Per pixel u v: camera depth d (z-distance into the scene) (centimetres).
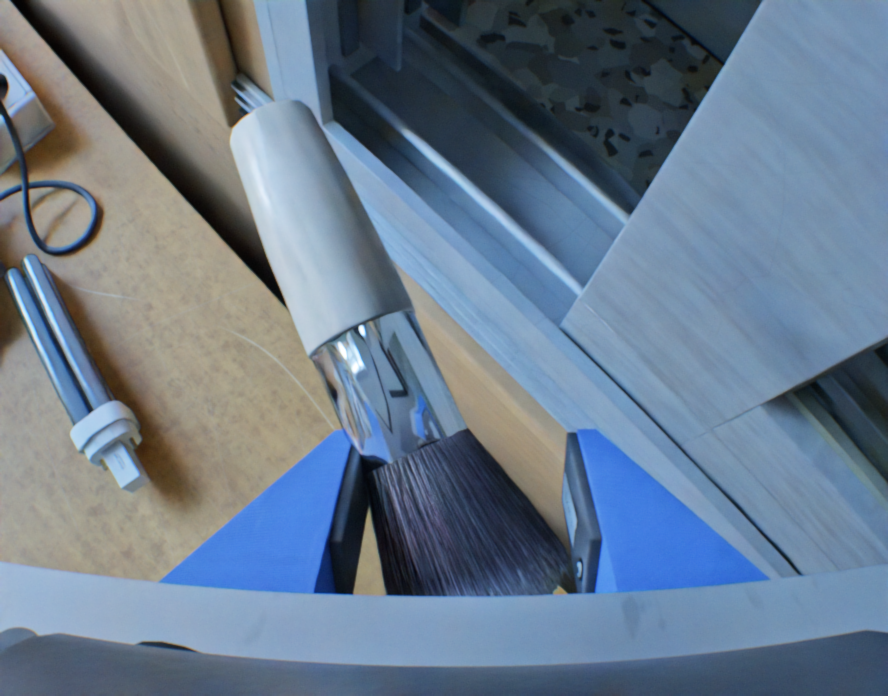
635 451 24.8
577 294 24.5
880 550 17.1
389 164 27.3
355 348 13.0
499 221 25.1
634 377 22.5
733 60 10.8
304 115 14.1
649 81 29.3
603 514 11.3
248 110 30.0
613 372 23.5
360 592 39.5
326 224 13.3
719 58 29.9
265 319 43.6
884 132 9.2
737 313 15.9
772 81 10.4
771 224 12.9
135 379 42.2
